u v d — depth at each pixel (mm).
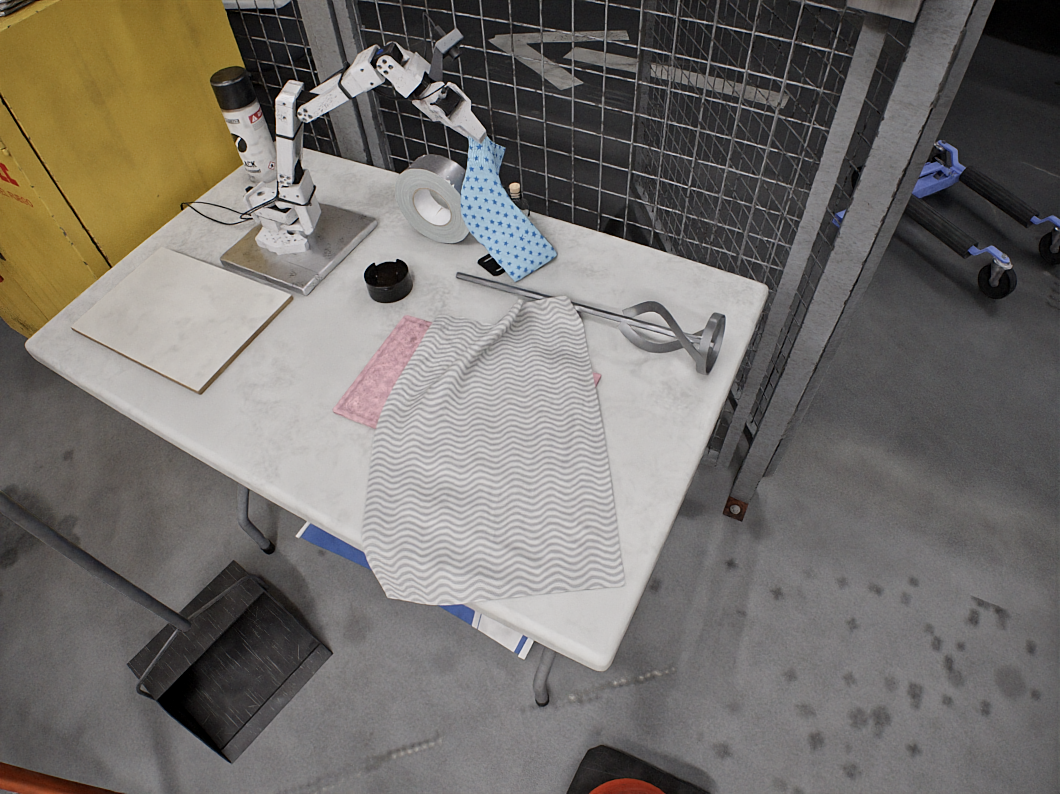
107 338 862
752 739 1202
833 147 804
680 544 1464
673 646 1321
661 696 1258
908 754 1170
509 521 698
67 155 878
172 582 1398
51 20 774
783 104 2710
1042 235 2176
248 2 2170
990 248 1899
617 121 2603
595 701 1254
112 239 1005
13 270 1256
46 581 1387
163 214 1081
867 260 952
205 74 1047
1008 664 1268
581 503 711
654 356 844
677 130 2560
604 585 653
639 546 681
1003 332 1871
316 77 2914
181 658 1175
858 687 1257
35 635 1305
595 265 954
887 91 2823
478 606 651
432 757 1187
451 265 957
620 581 656
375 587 1402
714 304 903
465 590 652
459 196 897
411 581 670
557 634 624
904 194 854
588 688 1270
